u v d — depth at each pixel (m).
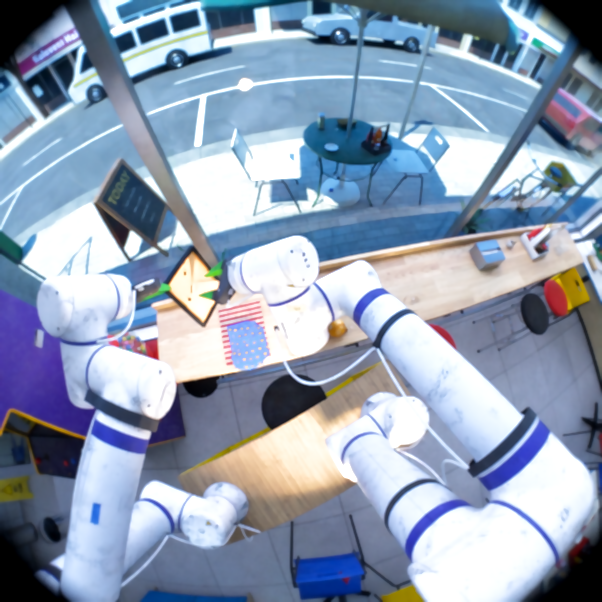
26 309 0.565
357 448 0.595
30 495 1.155
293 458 0.885
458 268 1.088
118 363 0.318
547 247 1.065
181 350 0.954
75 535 0.155
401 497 0.319
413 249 1.093
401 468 0.407
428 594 0.121
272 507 0.801
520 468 0.185
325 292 0.522
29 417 0.463
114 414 0.272
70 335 0.298
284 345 0.963
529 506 0.147
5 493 0.910
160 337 0.974
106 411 0.271
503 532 0.141
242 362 0.927
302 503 0.808
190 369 0.925
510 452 0.204
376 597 1.025
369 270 0.541
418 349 0.369
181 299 0.710
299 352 0.542
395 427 0.675
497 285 1.054
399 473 0.390
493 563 0.116
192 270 0.737
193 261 0.735
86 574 0.127
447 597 0.108
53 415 0.577
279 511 0.794
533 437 0.197
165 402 0.350
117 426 0.268
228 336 0.975
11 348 0.464
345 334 0.976
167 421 1.447
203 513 0.571
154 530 0.448
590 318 1.734
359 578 0.882
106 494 0.212
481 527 0.167
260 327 0.984
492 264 1.055
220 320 1.000
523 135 0.590
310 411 0.959
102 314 0.354
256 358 0.934
